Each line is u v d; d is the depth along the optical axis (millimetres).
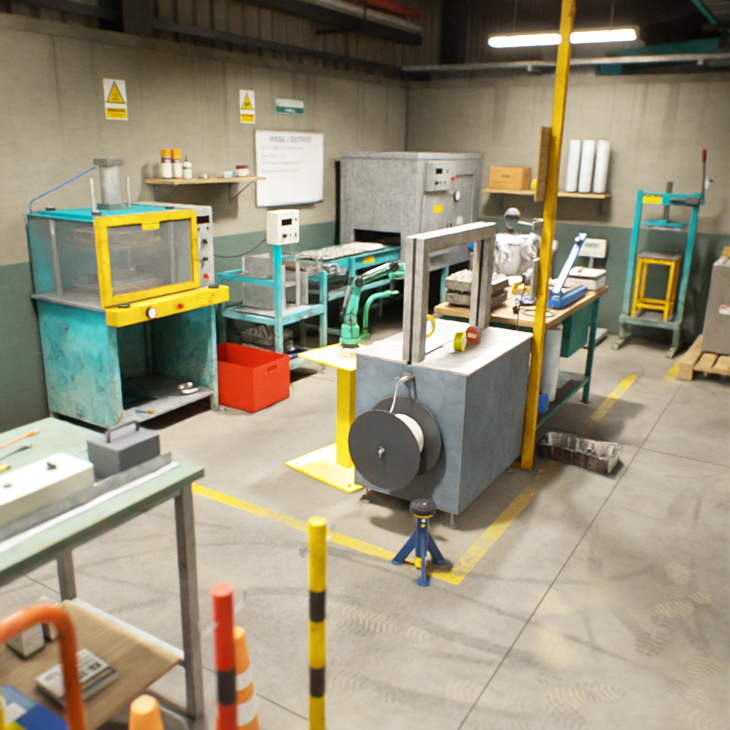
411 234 6483
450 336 3810
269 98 5874
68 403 4432
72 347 4278
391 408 3416
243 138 5694
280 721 2300
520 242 5379
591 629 2771
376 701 2391
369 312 7821
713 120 6282
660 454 4376
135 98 4758
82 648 2287
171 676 2483
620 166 6767
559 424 4818
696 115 6341
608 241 6984
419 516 3029
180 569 2161
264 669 2525
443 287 7219
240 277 5259
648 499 3810
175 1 5231
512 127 7211
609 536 3438
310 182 6509
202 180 5011
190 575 2161
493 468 3728
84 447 2203
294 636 2697
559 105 3569
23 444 2216
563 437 4385
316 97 6398
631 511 3680
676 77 6348
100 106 4543
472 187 7329
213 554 3221
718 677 2532
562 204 7131
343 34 6998
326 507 3657
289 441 4455
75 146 4440
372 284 6315
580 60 6611
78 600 2554
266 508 3635
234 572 3090
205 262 4634
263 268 5305
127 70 4669
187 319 4905
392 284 4081
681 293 6441
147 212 4229
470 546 3328
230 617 1459
